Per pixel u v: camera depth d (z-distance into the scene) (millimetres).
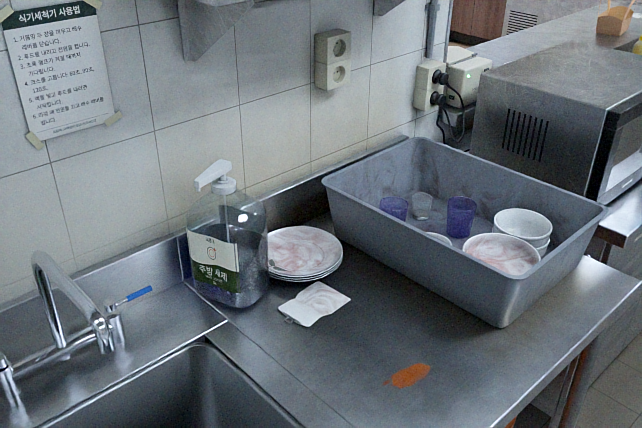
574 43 1897
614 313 1276
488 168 1505
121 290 1233
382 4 1436
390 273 1366
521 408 1079
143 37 1080
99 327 838
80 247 1157
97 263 1197
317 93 1429
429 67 1628
